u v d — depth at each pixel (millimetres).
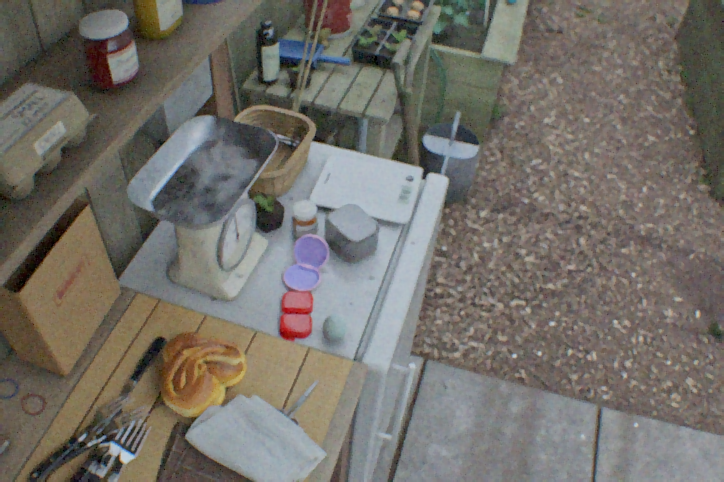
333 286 1169
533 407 1930
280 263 1202
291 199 1329
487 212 2557
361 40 1843
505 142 2924
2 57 811
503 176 2747
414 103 2440
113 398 940
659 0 4320
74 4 930
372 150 1792
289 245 1236
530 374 2027
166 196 1020
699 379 2026
